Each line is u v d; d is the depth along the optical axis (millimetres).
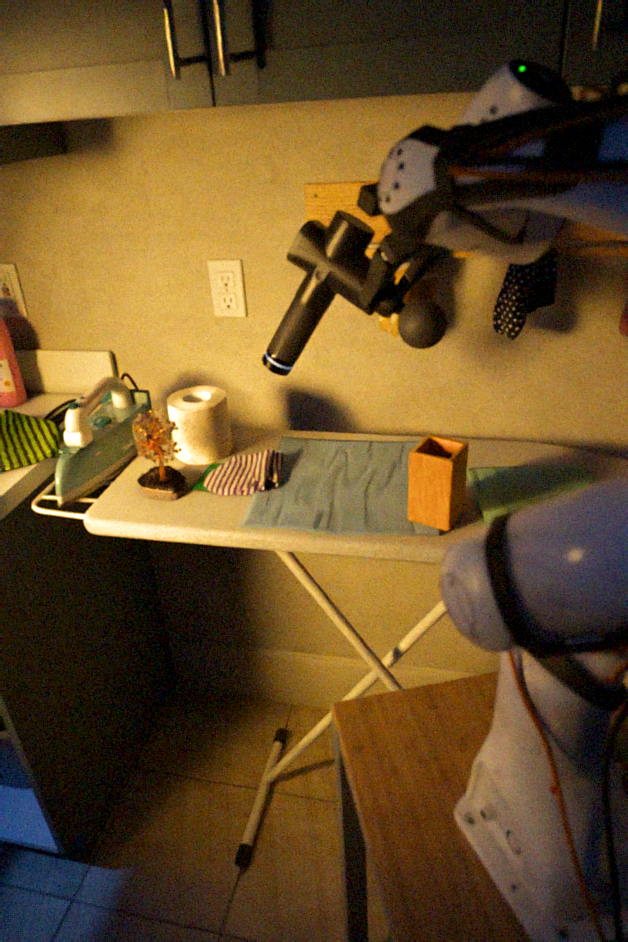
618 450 1317
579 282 1184
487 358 1287
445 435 1384
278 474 1140
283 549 1009
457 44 777
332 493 1096
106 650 1537
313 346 1354
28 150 1160
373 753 814
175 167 1242
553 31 750
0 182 1331
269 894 1418
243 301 1335
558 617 500
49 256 1386
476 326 1262
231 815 1583
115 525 1062
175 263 1333
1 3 870
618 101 409
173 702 1895
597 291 1184
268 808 1593
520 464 1144
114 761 1603
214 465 1196
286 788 1638
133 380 1358
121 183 1279
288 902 1401
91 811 1508
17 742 1242
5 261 1414
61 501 1140
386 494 1084
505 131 471
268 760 1687
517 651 637
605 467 1119
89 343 1466
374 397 1379
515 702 632
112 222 1321
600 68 757
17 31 883
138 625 1688
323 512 1048
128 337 1437
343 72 817
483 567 519
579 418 1304
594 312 1202
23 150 1147
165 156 1236
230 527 1029
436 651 1673
